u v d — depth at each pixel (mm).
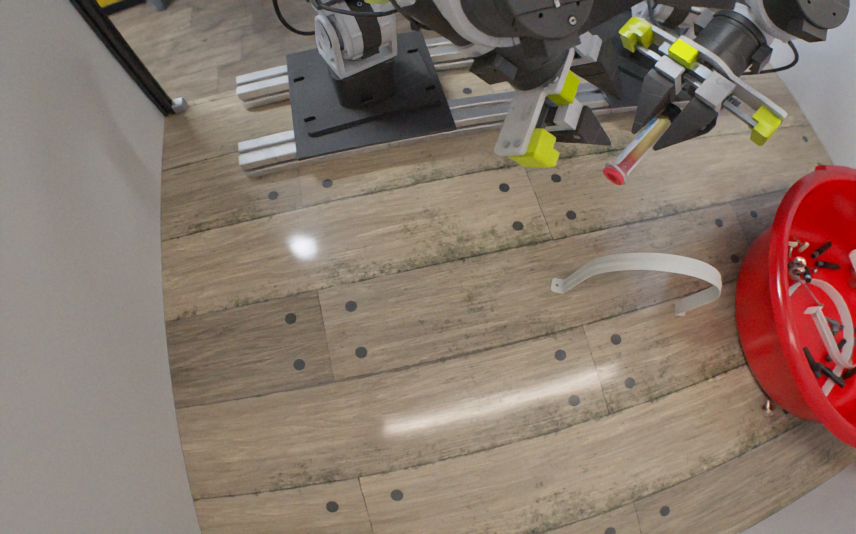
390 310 510
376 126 541
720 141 607
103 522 274
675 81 329
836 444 449
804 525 358
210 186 561
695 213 562
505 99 568
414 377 485
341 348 494
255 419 462
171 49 1767
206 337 492
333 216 548
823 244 548
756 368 459
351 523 427
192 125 595
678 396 479
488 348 497
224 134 590
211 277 518
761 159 600
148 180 525
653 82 342
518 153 287
